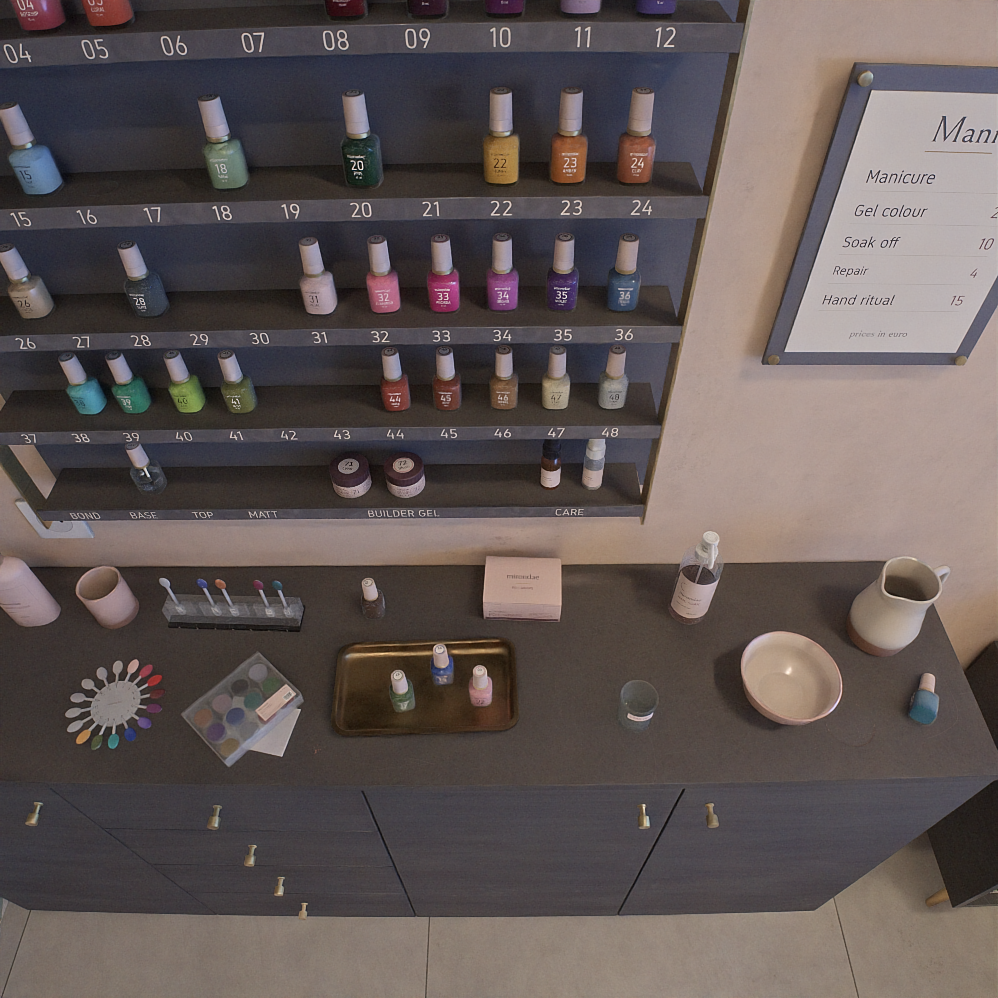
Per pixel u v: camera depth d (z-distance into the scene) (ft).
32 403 2.789
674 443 3.160
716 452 3.202
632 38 1.700
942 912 5.204
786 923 5.185
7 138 2.112
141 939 5.138
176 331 2.327
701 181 2.236
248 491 3.079
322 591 3.698
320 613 3.613
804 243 2.388
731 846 3.790
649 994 4.914
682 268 2.465
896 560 3.259
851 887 5.332
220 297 2.487
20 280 2.317
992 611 4.193
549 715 3.260
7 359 2.731
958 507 3.487
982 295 2.525
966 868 4.615
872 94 2.029
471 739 3.190
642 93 1.914
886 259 2.424
